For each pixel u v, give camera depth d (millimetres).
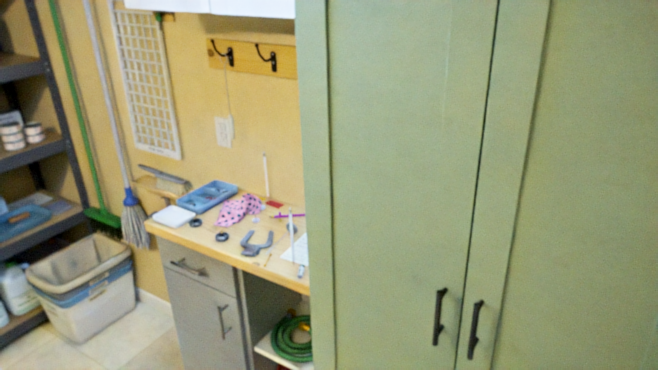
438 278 974
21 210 2492
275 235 1545
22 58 2230
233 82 1665
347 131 967
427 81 835
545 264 847
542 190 800
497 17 739
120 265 2436
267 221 1626
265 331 1721
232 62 1600
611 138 715
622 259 773
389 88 880
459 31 766
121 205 2391
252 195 1691
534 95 742
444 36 790
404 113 883
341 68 918
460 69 788
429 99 846
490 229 870
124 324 2493
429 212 935
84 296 2299
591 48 685
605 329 833
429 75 829
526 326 916
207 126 1824
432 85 833
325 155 1010
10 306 2406
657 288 761
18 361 2285
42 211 2488
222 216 1618
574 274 825
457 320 989
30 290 2431
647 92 669
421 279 1009
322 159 1019
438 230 930
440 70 815
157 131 2003
